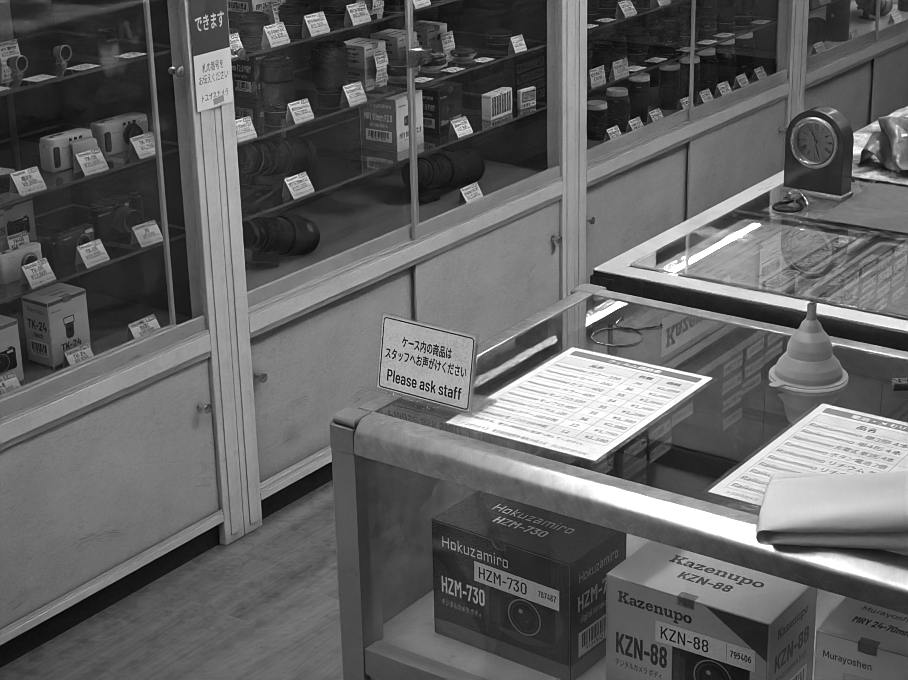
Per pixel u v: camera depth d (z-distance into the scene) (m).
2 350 3.384
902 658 1.922
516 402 2.223
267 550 3.847
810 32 6.109
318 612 3.590
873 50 6.263
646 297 2.653
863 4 6.533
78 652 3.465
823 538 1.832
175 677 3.371
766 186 3.095
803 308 2.515
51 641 3.506
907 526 1.792
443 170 4.507
